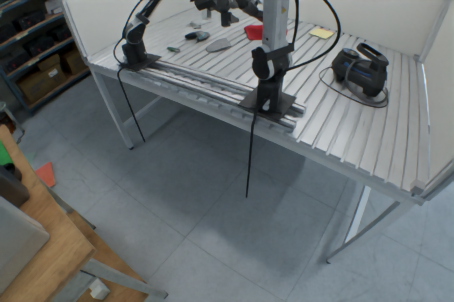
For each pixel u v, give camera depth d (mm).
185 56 939
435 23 750
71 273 349
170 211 1293
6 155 537
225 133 1658
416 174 522
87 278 456
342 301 926
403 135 603
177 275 1065
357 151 572
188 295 1001
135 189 1394
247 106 644
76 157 1589
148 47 1037
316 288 983
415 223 1127
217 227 1222
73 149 1644
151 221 1256
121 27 1116
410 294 883
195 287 1025
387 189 525
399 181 504
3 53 1716
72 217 1018
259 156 1513
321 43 1004
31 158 1607
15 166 465
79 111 1955
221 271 1072
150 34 1157
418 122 656
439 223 1101
